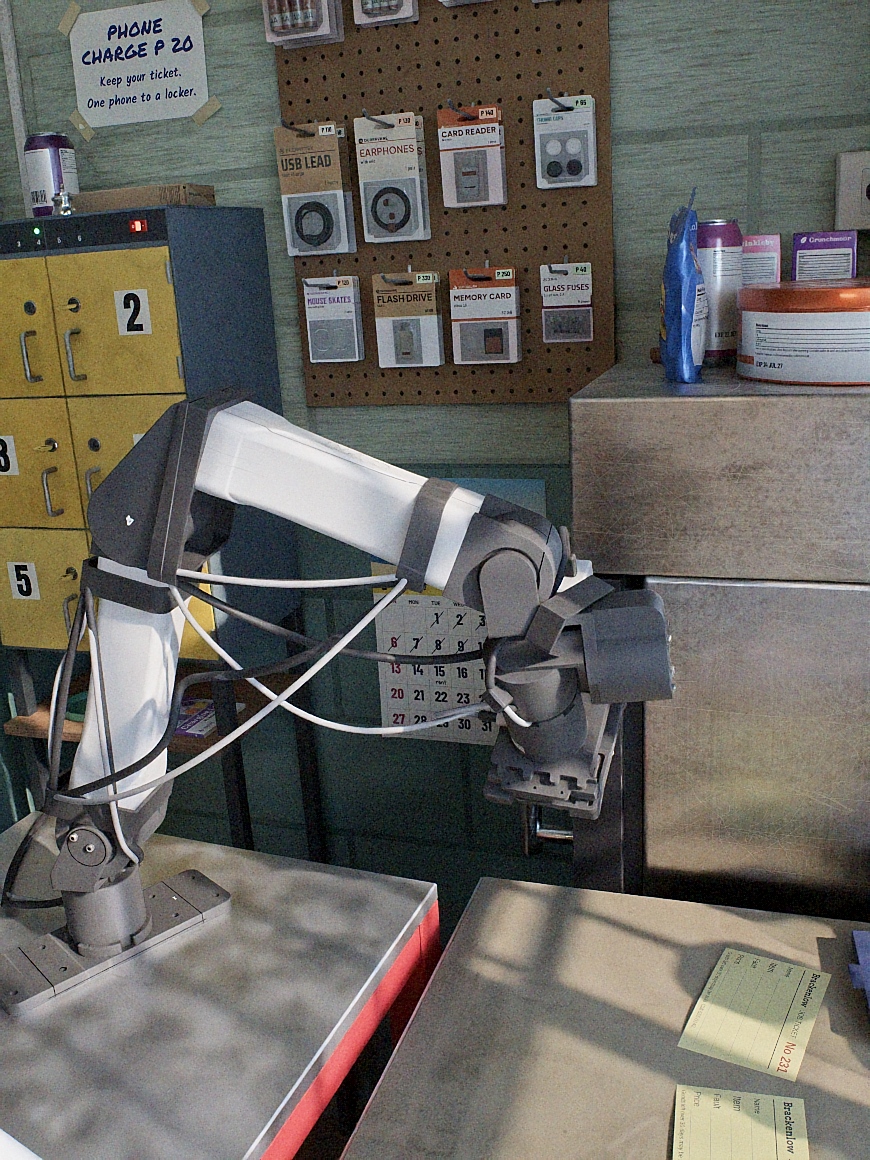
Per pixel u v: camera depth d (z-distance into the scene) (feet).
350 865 5.677
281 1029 2.490
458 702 5.164
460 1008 2.689
